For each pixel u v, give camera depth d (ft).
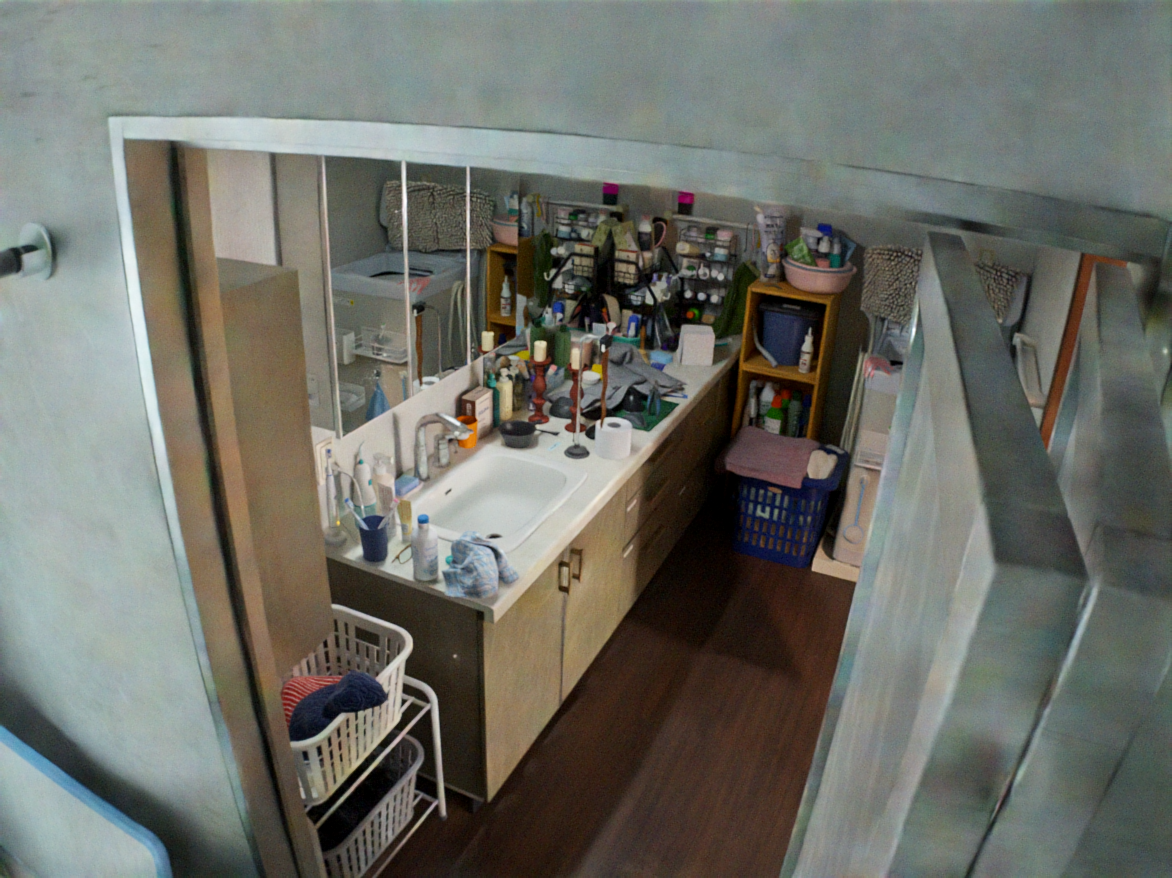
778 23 1.581
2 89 2.638
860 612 2.082
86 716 4.178
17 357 3.169
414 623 7.062
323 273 6.176
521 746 8.077
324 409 6.666
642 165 1.815
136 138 2.436
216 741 3.578
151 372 2.797
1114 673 0.587
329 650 7.100
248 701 3.610
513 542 7.407
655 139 1.778
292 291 3.654
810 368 12.016
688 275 12.506
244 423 3.548
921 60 1.496
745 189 1.932
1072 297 6.816
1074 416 1.692
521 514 8.797
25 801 4.142
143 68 2.310
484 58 1.866
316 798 5.994
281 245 6.232
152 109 2.353
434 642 7.046
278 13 2.046
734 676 9.734
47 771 3.888
